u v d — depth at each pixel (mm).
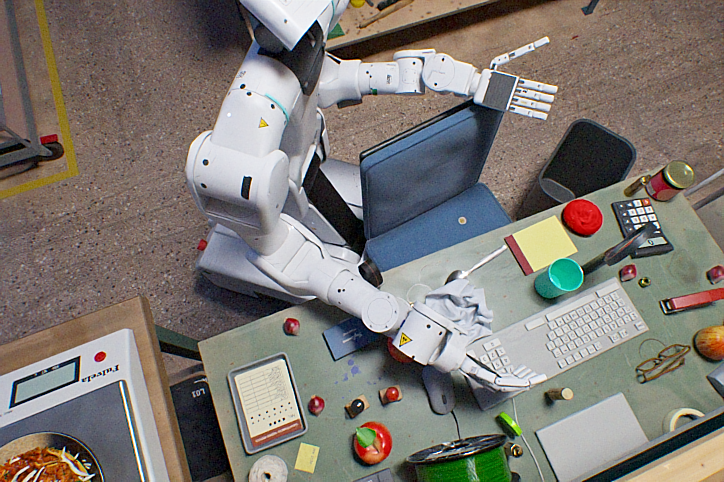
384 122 2061
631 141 2065
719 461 477
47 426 698
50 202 1885
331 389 966
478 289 1037
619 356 1006
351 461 920
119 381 724
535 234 1089
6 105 1762
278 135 699
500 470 770
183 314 1746
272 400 940
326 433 937
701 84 2184
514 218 1920
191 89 2091
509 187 1969
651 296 1054
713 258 1090
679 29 2296
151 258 1817
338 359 985
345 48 2195
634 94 2153
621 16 2313
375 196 1147
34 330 1710
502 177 1984
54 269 1791
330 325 1011
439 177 1257
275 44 658
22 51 2136
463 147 1172
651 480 469
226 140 676
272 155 680
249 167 670
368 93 1091
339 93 1094
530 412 962
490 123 1143
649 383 988
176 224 1868
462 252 1077
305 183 1134
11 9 1992
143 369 835
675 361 979
